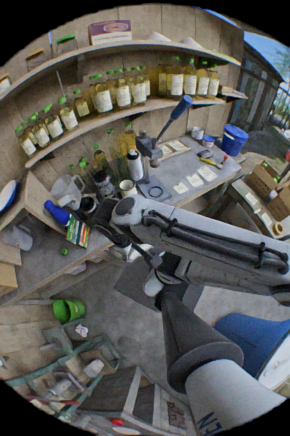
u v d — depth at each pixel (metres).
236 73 0.521
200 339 0.063
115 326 1.180
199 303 1.278
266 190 0.897
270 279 0.088
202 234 0.118
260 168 0.839
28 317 0.711
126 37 0.134
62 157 0.643
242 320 0.868
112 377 0.750
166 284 0.416
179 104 0.269
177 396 0.674
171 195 0.745
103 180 0.550
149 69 0.423
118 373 0.830
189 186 0.782
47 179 0.681
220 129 1.164
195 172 0.830
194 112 0.850
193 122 0.946
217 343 0.054
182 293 0.402
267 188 0.877
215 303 1.264
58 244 0.647
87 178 0.837
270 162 2.261
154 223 0.131
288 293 0.071
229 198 1.179
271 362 0.250
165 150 0.900
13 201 0.366
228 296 1.284
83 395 0.288
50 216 0.556
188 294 0.565
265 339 0.422
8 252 0.495
